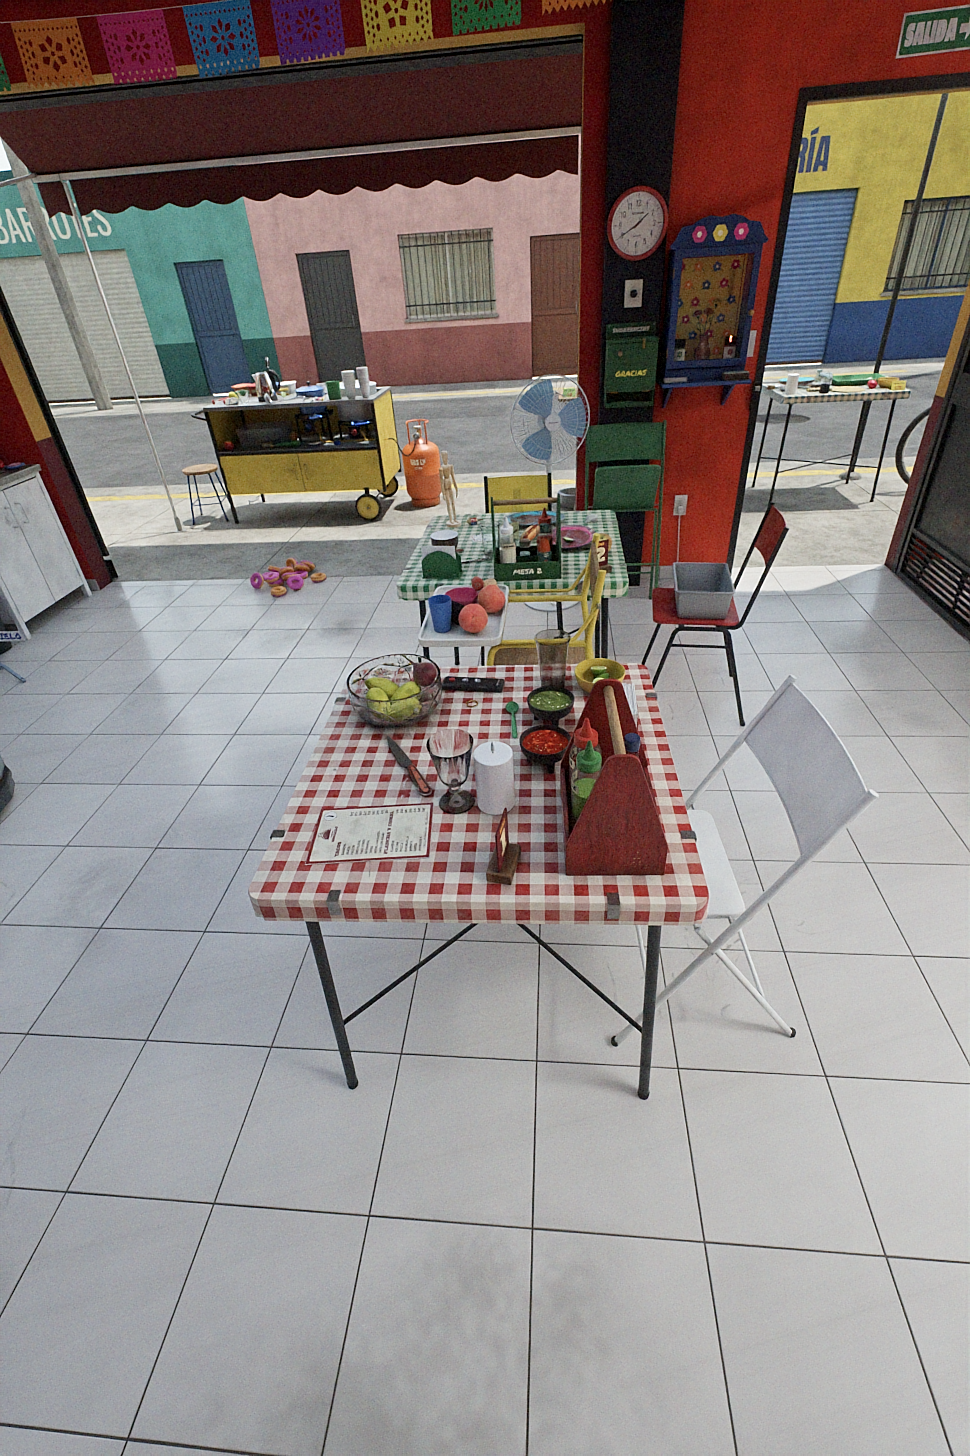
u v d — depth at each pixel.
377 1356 1.179
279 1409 1.131
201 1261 1.310
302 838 1.244
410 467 5.362
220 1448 1.097
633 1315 1.205
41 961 1.932
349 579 4.295
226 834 2.339
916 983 1.715
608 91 2.792
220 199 4.121
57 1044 1.712
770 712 1.510
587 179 2.963
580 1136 1.459
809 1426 1.079
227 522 5.519
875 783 2.366
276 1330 1.217
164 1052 1.677
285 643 3.573
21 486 3.747
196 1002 1.791
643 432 3.431
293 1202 1.385
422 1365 1.166
